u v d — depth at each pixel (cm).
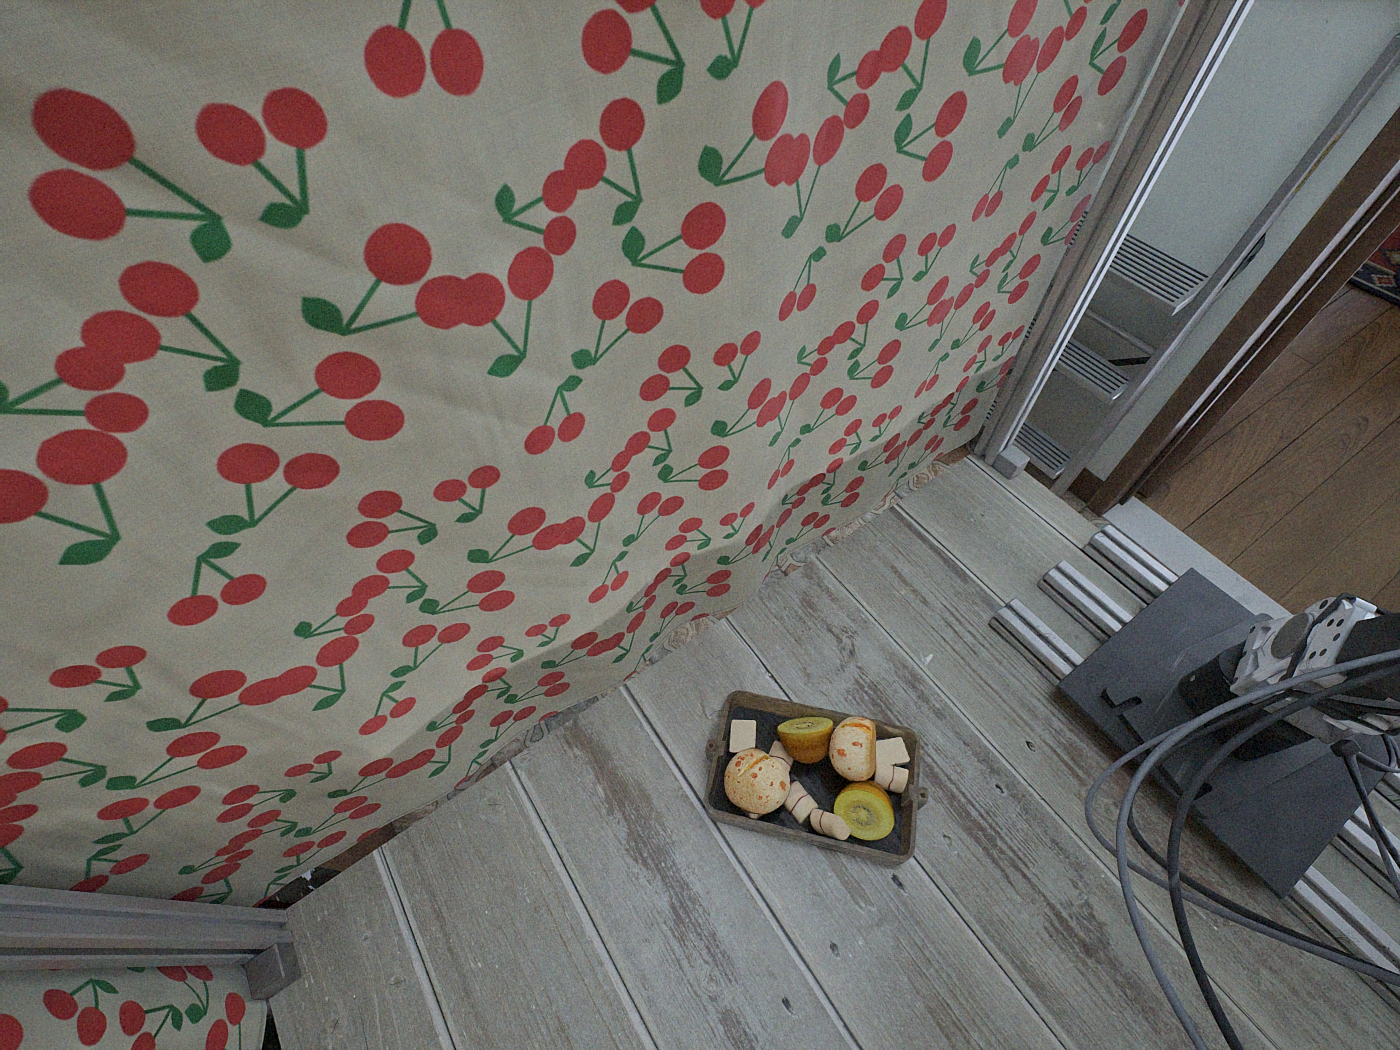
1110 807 61.1
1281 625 53.6
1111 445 156.3
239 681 37.3
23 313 21.4
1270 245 110.9
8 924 34.8
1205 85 48.3
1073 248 60.4
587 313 34.8
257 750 42.9
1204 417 148.0
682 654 70.9
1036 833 60.0
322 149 22.3
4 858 37.0
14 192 19.4
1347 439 181.1
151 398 25.3
